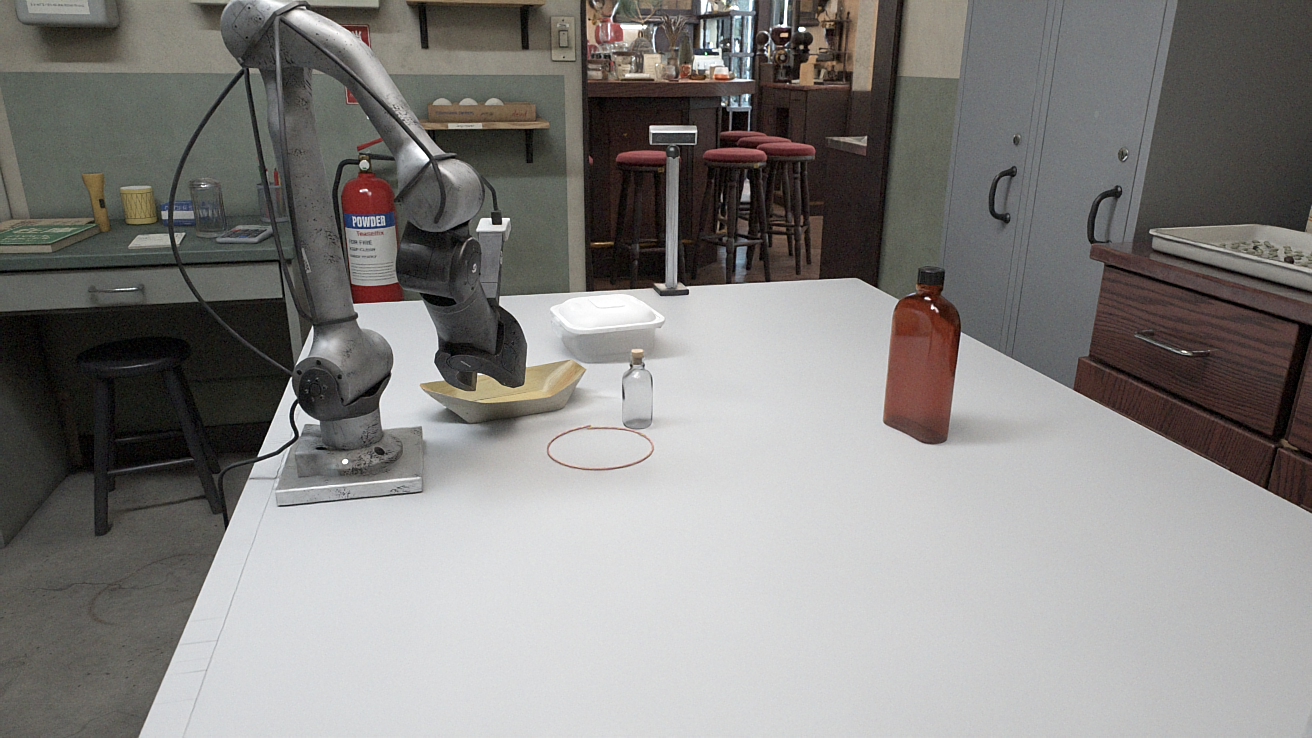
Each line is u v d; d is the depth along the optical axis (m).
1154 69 1.385
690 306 1.714
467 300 0.953
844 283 1.898
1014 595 0.800
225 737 0.628
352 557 0.852
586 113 2.674
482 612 0.769
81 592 2.032
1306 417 1.096
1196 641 0.739
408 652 0.717
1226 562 0.856
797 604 0.784
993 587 0.812
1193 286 1.235
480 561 0.846
